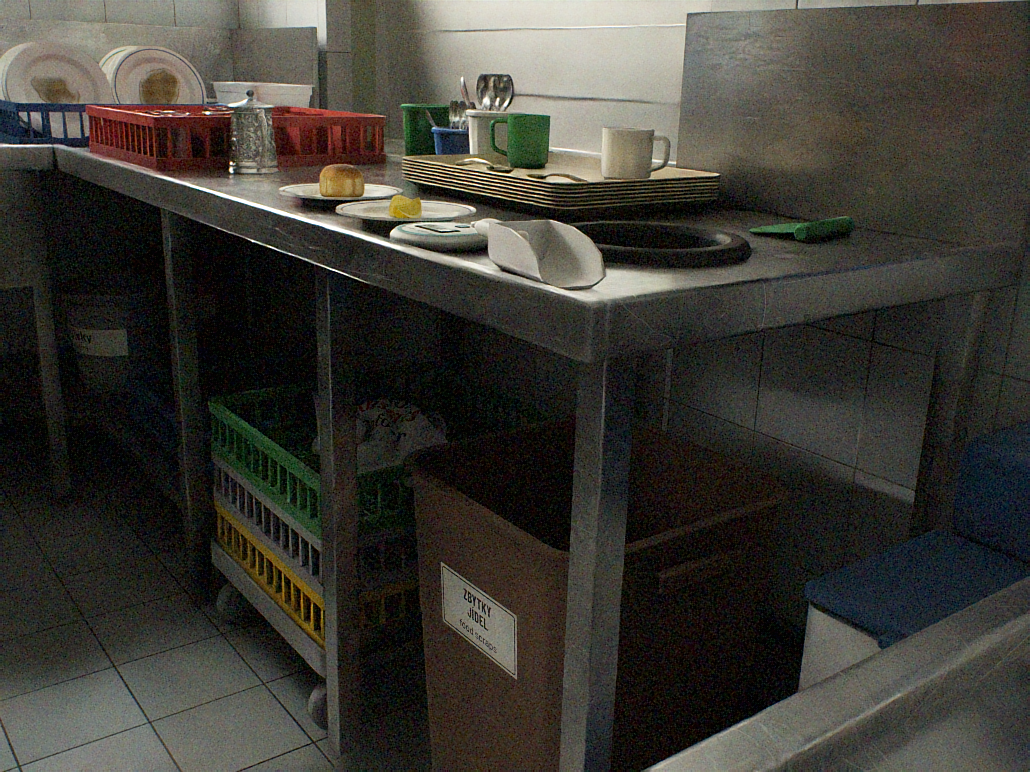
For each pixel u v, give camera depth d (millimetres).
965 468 1160
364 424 1860
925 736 329
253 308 3463
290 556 1701
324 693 1680
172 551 2333
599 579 994
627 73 2119
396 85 2863
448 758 1457
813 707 318
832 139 1472
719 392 1788
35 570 2228
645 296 910
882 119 1403
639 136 1574
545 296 918
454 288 1038
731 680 1367
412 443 1879
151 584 2183
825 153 1485
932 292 1183
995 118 1277
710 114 1650
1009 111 1262
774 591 1754
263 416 2494
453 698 1408
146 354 2649
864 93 1420
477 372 2403
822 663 1046
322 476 1470
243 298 3332
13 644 1945
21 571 2222
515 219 1449
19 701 1774
